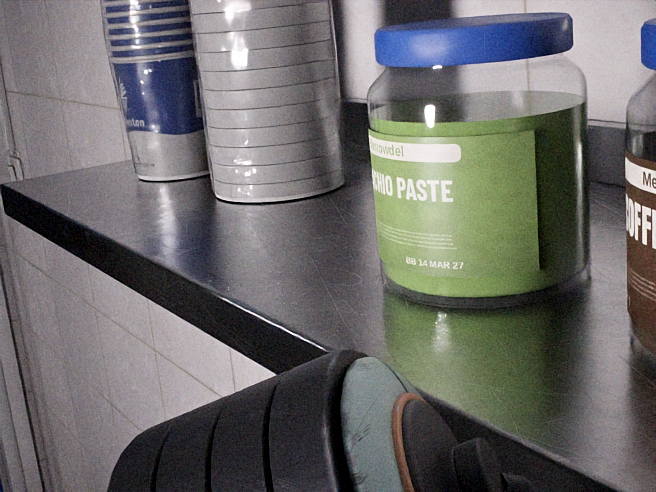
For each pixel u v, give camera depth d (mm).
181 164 800
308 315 449
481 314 429
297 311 456
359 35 890
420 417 187
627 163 354
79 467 2246
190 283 525
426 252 438
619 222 555
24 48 1860
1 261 2409
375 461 169
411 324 425
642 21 616
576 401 336
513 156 415
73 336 2019
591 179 661
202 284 514
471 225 424
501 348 389
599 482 284
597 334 393
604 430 313
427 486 174
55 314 2111
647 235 341
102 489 2104
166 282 557
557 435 313
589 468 291
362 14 878
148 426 1710
